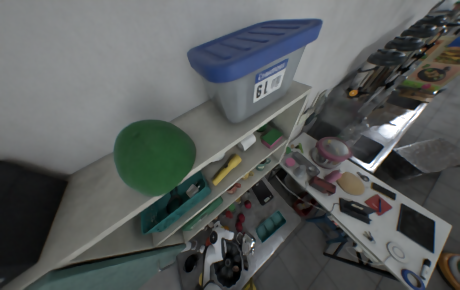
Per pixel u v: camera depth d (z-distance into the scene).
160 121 0.231
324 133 1.396
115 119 0.289
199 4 0.255
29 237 0.194
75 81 0.219
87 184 0.271
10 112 0.199
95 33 0.202
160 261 0.438
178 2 0.236
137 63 0.253
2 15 0.154
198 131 0.315
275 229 0.987
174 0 0.231
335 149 1.015
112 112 0.278
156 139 0.204
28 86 0.194
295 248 1.498
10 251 0.172
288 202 1.823
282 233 0.970
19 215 0.197
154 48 0.255
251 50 0.184
